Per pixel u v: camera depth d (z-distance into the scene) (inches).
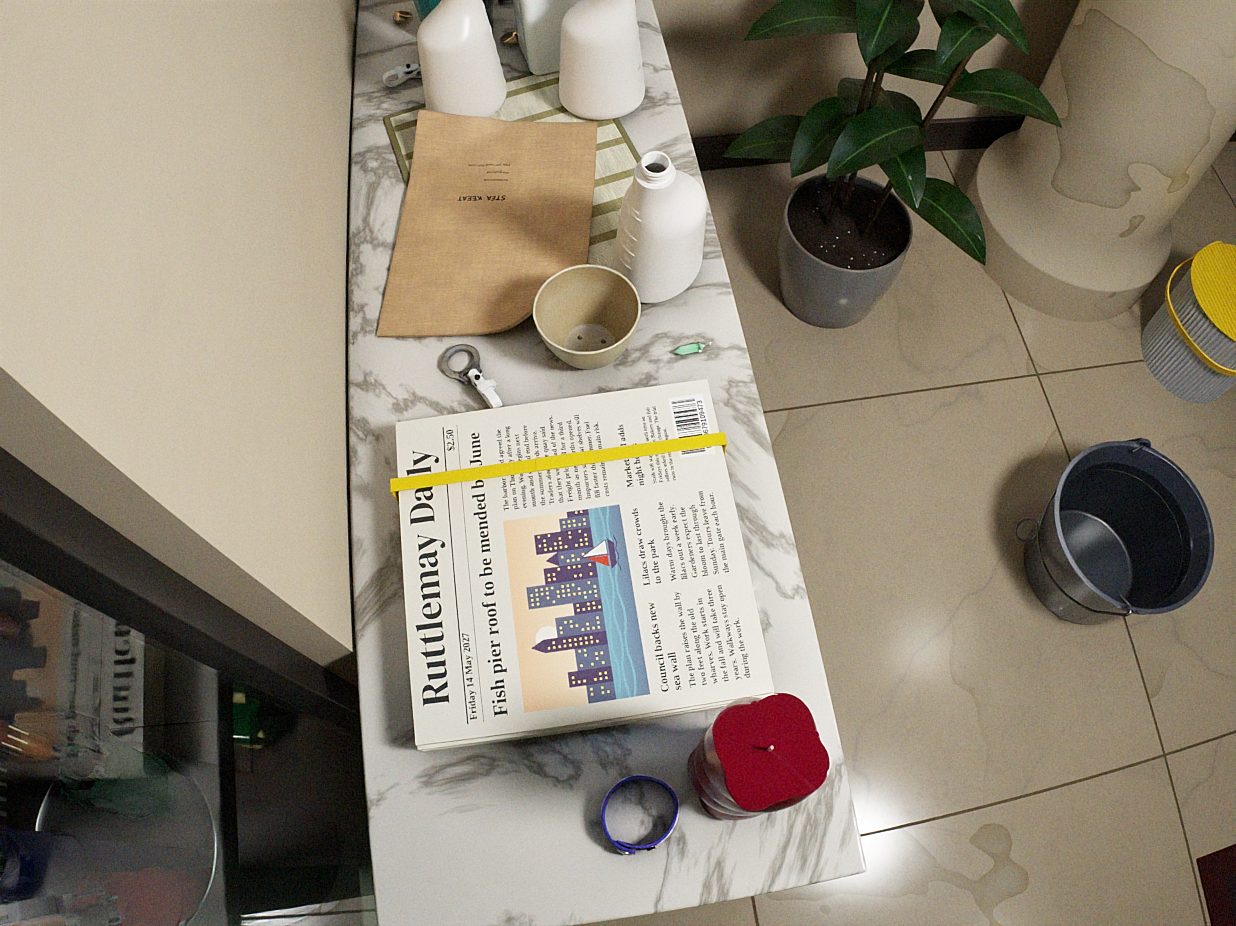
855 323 70.60
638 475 30.43
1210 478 64.90
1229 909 50.46
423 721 26.86
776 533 31.02
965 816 54.58
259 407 23.71
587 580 28.84
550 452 30.83
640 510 29.88
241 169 24.10
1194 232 76.01
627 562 29.10
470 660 27.70
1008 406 67.77
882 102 56.72
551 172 37.95
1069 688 58.08
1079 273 66.86
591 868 26.26
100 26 15.46
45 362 13.07
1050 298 69.72
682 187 30.35
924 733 57.07
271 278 26.10
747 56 67.16
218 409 20.67
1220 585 61.00
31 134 12.90
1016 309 71.79
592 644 27.92
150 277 17.51
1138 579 60.35
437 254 36.06
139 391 16.50
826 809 26.95
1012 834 53.93
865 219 65.19
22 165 12.61
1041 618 60.33
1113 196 60.16
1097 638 59.57
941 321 71.21
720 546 29.31
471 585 28.77
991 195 70.27
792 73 69.40
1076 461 55.85
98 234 15.27
